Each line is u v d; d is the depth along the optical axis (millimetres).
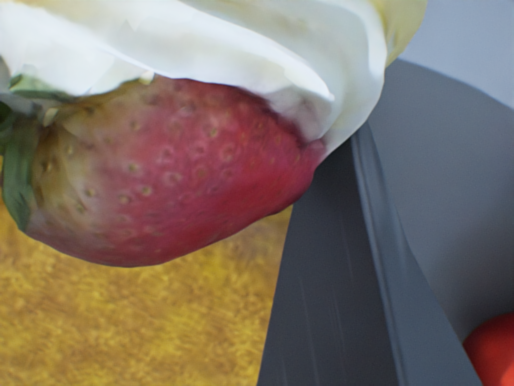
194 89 150
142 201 152
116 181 150
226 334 369
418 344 163
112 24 137
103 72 145
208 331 369
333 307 177
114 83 146
